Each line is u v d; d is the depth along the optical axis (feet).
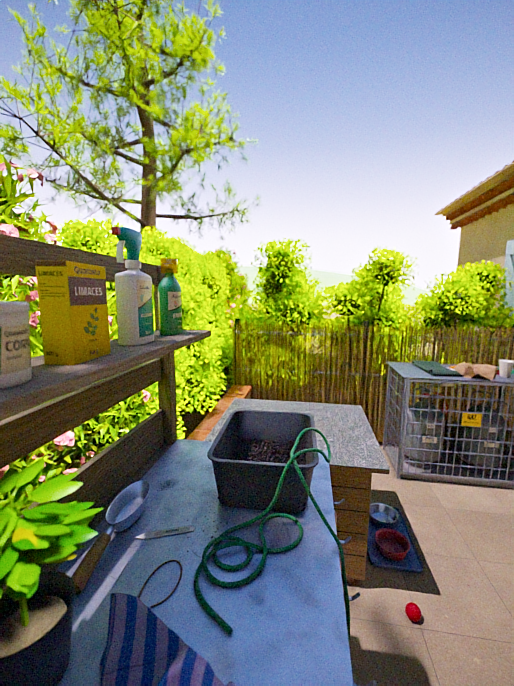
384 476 7.622
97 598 1.659
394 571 4.986
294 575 1.808
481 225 17.610
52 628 1.201
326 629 1.517
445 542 5.588
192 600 1.654
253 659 1.389
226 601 1.650
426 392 7.768
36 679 1.194
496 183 14.605
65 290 1.542
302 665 1.368
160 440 3.297
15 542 1.120
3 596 1.350
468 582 4.807
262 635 1.487
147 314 2.302
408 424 7.825
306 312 10.245
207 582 1.758
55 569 1.836
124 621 1.505
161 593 1.691
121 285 2.137
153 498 2.477
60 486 1.272
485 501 6.728
